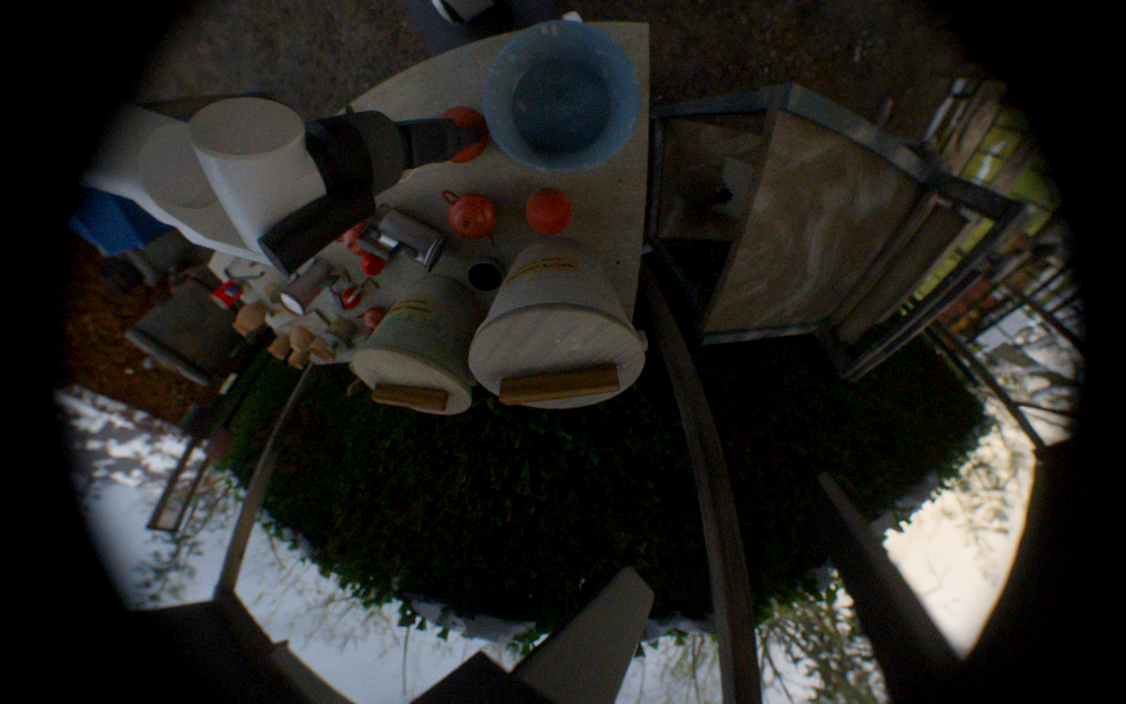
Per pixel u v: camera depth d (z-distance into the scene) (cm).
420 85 16.7
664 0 25.0
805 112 12.7
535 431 88.3
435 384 35.9
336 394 85.7
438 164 27.5
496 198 34.1
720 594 21.2
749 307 48.3
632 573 6.0
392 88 15.8
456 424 72.3
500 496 55.2
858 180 17.4
